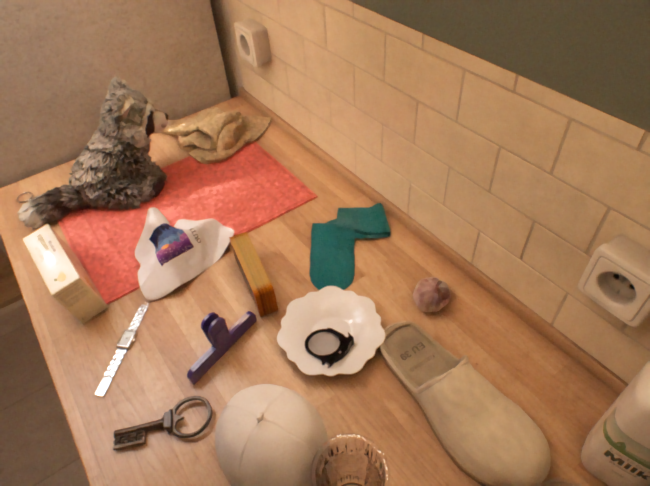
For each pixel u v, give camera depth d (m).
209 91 1.196
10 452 1.554
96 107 1.057
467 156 0.667
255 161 1.027
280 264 0.826
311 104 0.960
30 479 1.492
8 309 1.959
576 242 0.582
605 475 0.549
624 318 0.528
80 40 0.965
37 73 0.953
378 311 0.747
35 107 0.986
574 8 0.138
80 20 0.945
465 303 0.749
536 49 0.154
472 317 0.730
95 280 0.818
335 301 0.742
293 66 0.948
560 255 0.612
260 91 1.132
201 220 0.895
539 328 0.703
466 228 0.742
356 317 0.724
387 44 0.694
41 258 0.746
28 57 0.929
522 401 0.635
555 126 0.532
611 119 0.477
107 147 0.872
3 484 1.486
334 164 0.987
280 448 0.499
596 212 0.540
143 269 0.811
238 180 0.986
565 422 0.613
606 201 0.523
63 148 1.065
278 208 0.919
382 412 0.635
